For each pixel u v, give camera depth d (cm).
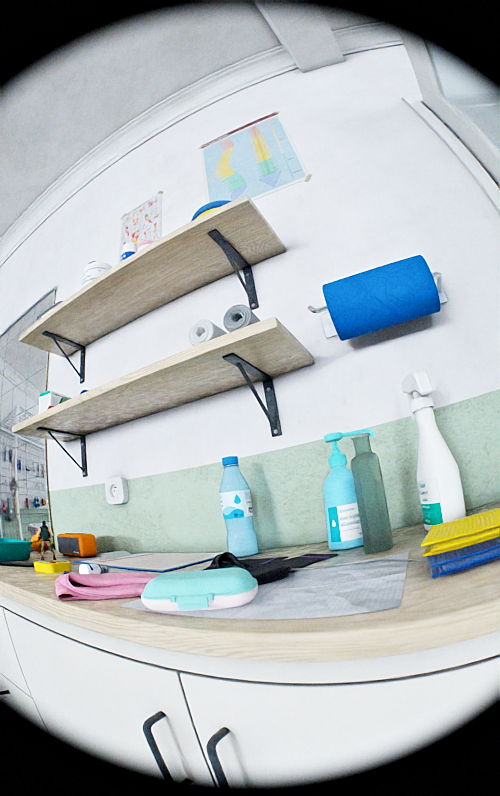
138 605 33.4
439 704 16.1
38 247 170.7
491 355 63.0
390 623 19.2
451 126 72.5
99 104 123.3
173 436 94.5
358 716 18.7
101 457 105.8
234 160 110.0
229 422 87.8
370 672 19.9
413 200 77.4
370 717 18.2
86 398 80.1
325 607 26.4
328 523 58.3
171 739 24.6
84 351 120.3
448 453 49.6
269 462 81.0
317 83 104.0
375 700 18.7
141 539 92.5
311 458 76.9
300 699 21.3
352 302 65.0
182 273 93.4
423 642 17.4
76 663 32.8
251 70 118.7
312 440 77.7
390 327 74.8
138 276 90.7
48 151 141.1
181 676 26.4
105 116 132.3
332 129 94.4
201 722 24.0
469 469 61.0
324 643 20.4
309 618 24.5
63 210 167.9
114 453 103.4
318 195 90.7
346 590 30.3
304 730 20.0
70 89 107.3
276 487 78.9
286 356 74.3
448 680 16.7
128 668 29.2
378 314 64.5
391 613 21.0
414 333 72.0
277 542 75.8
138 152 145.5
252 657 22.3
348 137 90.8
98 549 99.4
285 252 91.3
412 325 72.5
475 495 59.1
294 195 94.4
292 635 21.6
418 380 53.5
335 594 29.8
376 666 19.8
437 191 74.5
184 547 85.9
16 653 39.9
